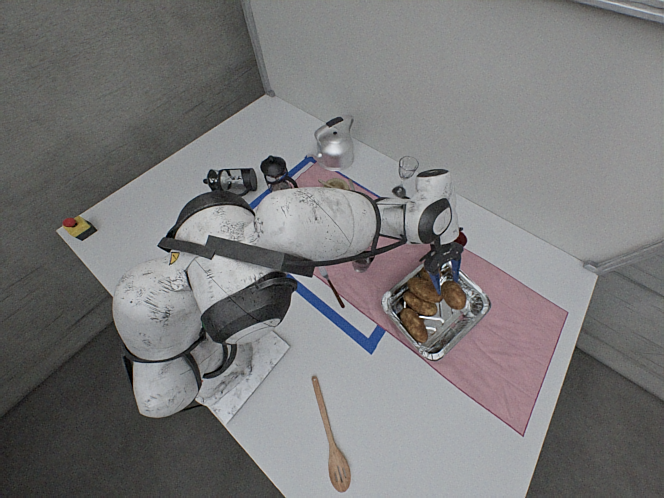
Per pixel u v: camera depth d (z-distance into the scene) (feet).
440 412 2.453
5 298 3.875
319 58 3.542
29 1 2.623
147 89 3.844
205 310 0.887
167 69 3.906
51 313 4.547
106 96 3.514
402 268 3.151
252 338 0.949
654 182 2.228
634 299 3.853
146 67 3.688
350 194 1.134
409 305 2.814
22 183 3.327
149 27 3.474
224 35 4.284
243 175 3.424
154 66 3.757
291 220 0.900
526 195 3.061
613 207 2.567
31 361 4.742
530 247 3.302
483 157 3.060
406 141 3.618
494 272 3.133
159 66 3.805
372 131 3.892
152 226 3.420
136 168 4.339
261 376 2.537
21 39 2.711
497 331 2.806
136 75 3.648
